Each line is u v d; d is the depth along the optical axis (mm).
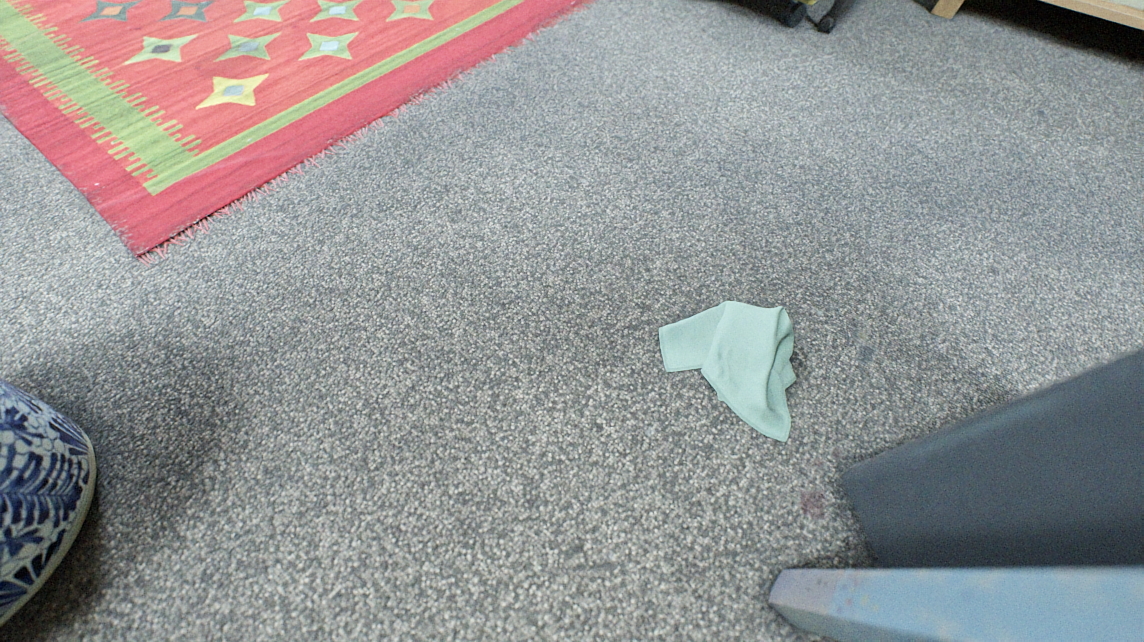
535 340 587
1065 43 988
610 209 711
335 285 628
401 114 829
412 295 621
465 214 701
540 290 628
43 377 552
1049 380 566
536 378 559
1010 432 301
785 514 481
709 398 548
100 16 990
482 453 511
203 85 862
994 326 607
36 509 413
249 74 883
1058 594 191
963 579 242
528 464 505
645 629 427
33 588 430
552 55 938
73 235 670
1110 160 787
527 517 476
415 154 772
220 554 455
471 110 838
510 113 835
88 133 785
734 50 956
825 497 491
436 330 593
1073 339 598
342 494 486
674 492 491
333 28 975
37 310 601
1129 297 634
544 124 819
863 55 952
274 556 455
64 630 421
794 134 813
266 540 462
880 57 949
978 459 327
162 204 699
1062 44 985
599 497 488
